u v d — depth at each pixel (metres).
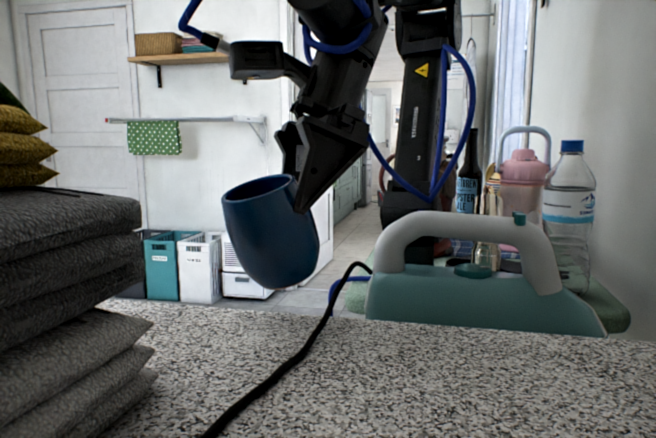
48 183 3.860
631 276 0.647
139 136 3.265
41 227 0.245
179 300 3.304
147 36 3.228
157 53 3.234
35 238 0.239
